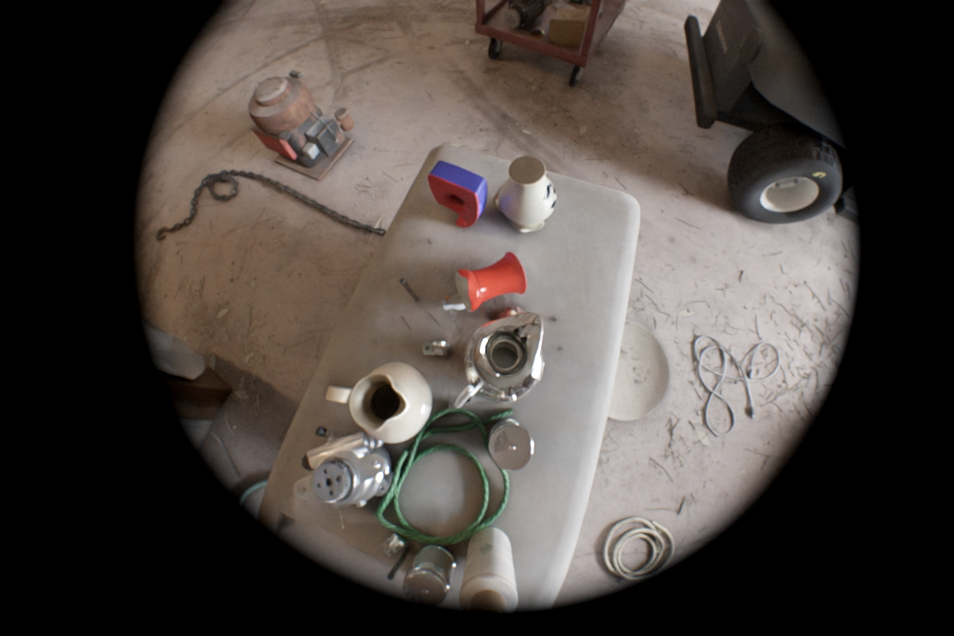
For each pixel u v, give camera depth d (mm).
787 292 1159
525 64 1729
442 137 1484
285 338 1075
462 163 629
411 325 490
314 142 1278
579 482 400
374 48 1803
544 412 438
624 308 515
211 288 1148
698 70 1228
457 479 400
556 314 499
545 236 559
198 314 1100
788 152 969
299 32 1918
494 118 1540
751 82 1329
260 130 1209
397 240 554
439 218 573
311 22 1969
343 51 1797
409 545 361
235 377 1008
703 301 1146
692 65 1292
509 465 332
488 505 386
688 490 875
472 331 486
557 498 390
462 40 1830
